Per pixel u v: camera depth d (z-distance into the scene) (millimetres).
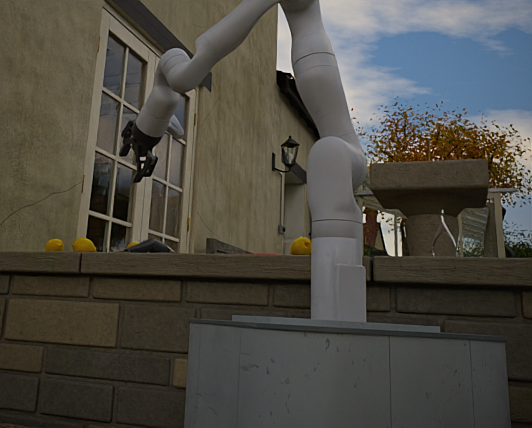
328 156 1133
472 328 1335
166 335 1593
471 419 886
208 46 1340
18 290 1797
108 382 1622
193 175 4347
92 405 1609
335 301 1057
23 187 2592
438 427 859
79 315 1699
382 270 1412
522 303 1318
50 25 2828
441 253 1913
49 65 2805
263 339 878
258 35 5883
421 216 1958
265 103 5980
